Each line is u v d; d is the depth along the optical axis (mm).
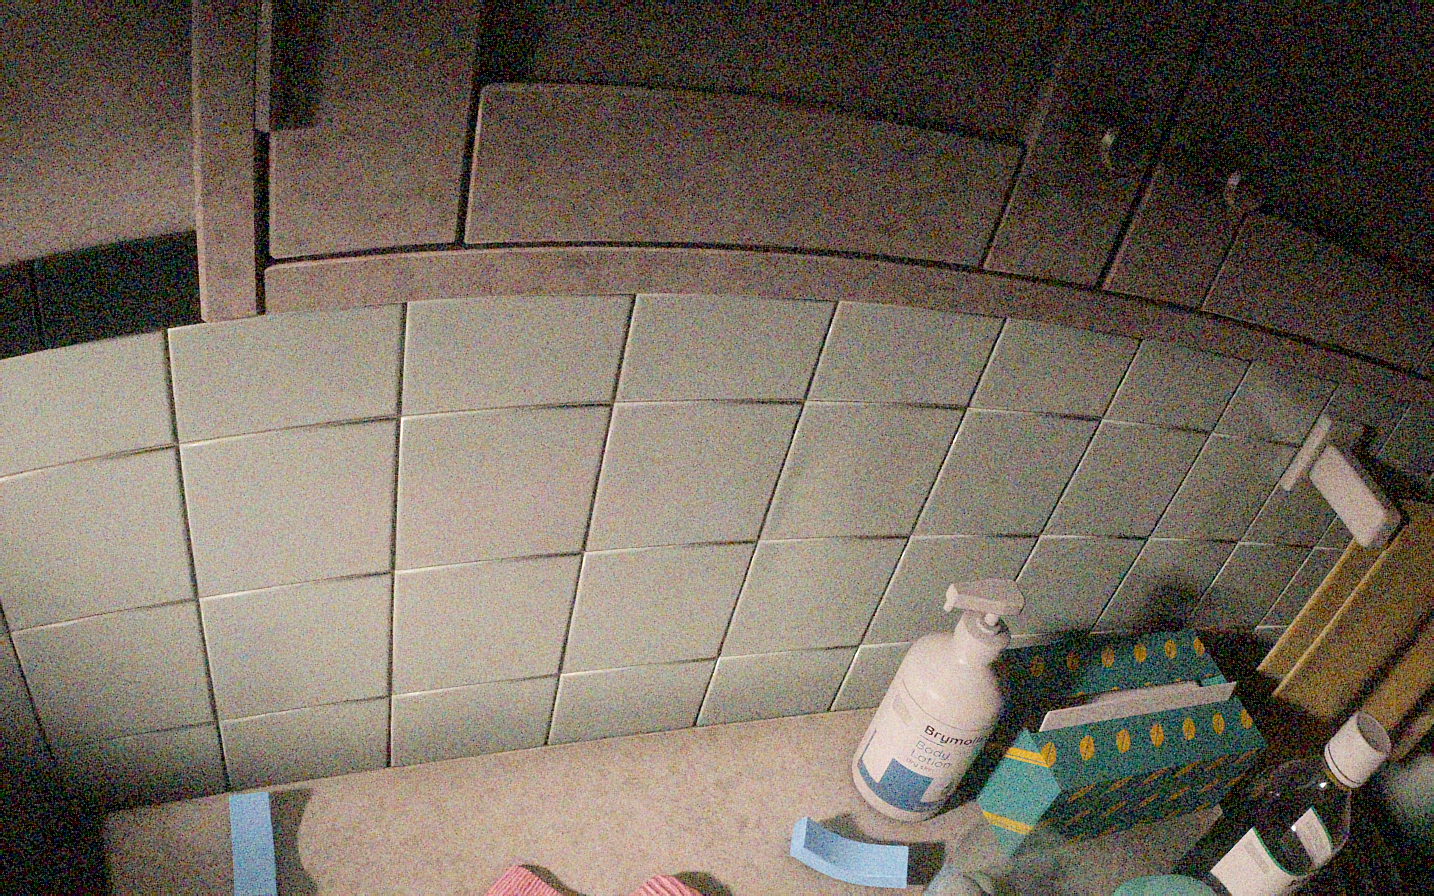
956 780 743
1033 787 734
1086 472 686
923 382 592
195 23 210
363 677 703
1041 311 360
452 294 311
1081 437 655
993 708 681
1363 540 668
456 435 558
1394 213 323
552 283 316
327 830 719
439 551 627
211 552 579
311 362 493
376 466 562
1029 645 854
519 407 554
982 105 282
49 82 328
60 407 468
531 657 729
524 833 736
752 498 650
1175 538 773
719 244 320
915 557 730
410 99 248
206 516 557
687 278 325
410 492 583
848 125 280
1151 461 686
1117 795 746
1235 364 610
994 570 761
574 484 608
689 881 735
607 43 249
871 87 273
